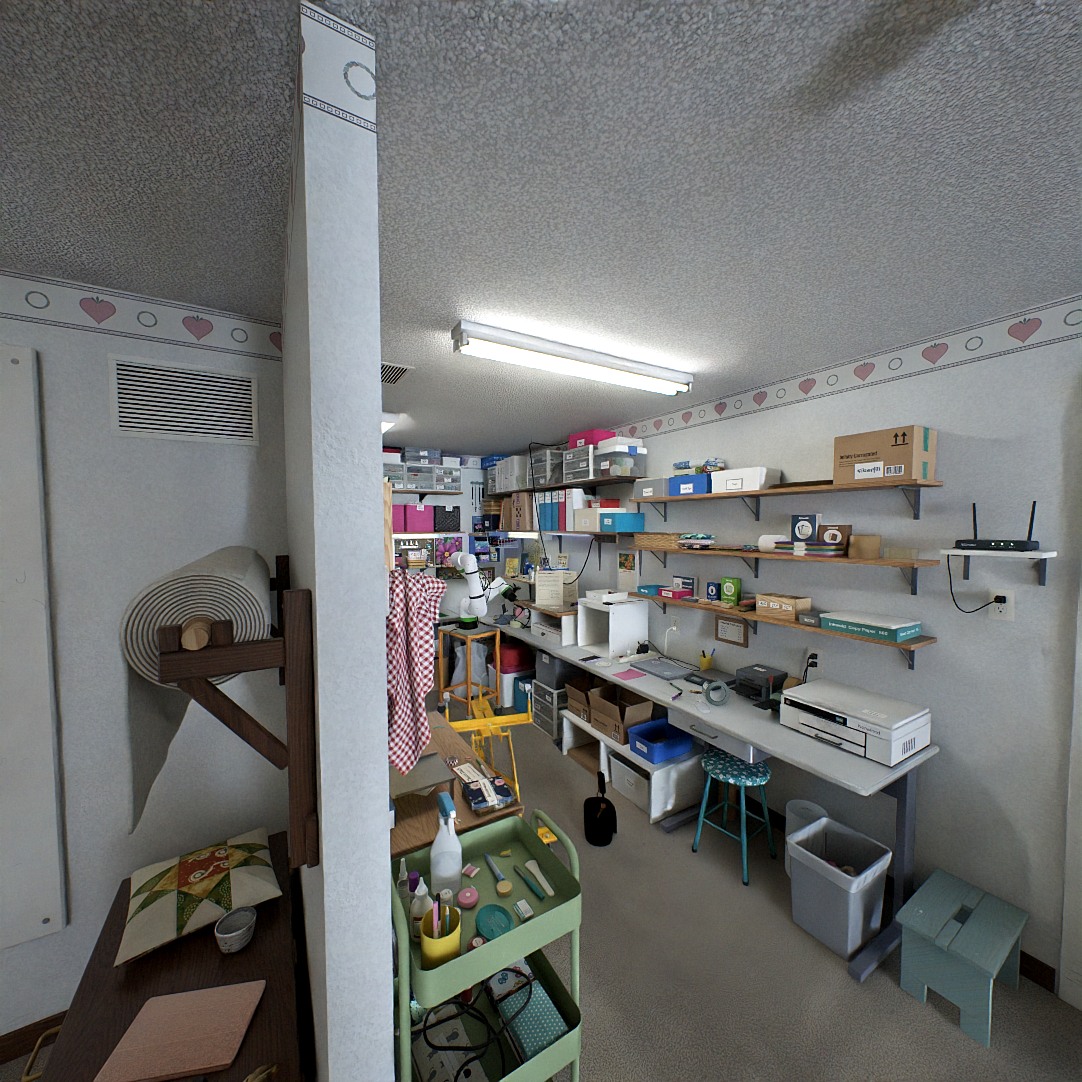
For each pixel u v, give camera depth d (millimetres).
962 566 1752
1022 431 1603
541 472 3950
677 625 2984
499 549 4990
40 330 1361
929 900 1630
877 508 1991
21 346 1324
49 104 807
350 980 732
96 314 1421
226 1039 980
